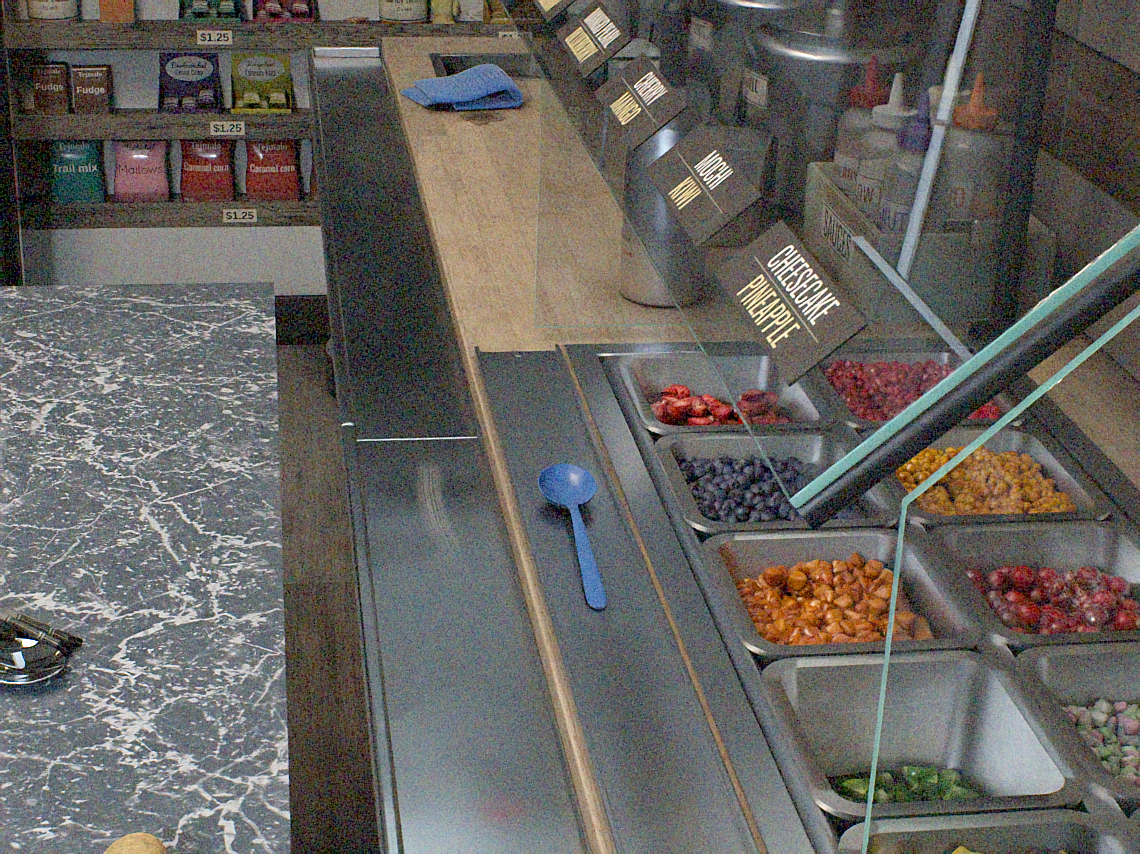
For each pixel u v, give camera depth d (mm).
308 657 2997
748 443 1554
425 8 4055
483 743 1189
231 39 3959
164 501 1609
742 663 1229
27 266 4087
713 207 964
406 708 1223
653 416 1586
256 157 4117
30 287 2084
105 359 1898
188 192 4136
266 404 1808
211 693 1332
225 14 3987
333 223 2156
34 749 1260
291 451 3712
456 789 1142
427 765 1164
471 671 1268
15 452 1688
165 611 1436
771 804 1085
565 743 1168
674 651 1228
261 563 1513
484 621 1331
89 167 4087
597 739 1140
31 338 1944
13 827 1180
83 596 1453
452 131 2434
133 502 1605
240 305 2055
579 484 1451
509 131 2444
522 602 1346
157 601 1450
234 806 1209
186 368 1884
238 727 1294
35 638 1376
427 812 1119
